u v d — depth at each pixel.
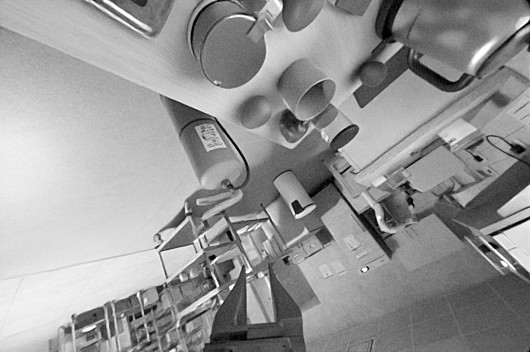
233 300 0.195
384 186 1.804
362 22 0.415
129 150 1.288
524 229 0.690
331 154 3.161
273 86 0.436
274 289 0.204
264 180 2.706
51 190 1.248
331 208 4.069
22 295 2.067
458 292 3.372
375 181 1.088
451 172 1.236
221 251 2.272
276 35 0.346
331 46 0.425
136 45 0.264
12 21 0.201
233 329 0.167
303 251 4.299
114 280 2.969
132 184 1.548
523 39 0.308
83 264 2.159
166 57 0.291
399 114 0.905
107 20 0.233
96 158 1.219
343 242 3.893
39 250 1.641
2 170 1.024
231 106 0.424
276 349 0.156
